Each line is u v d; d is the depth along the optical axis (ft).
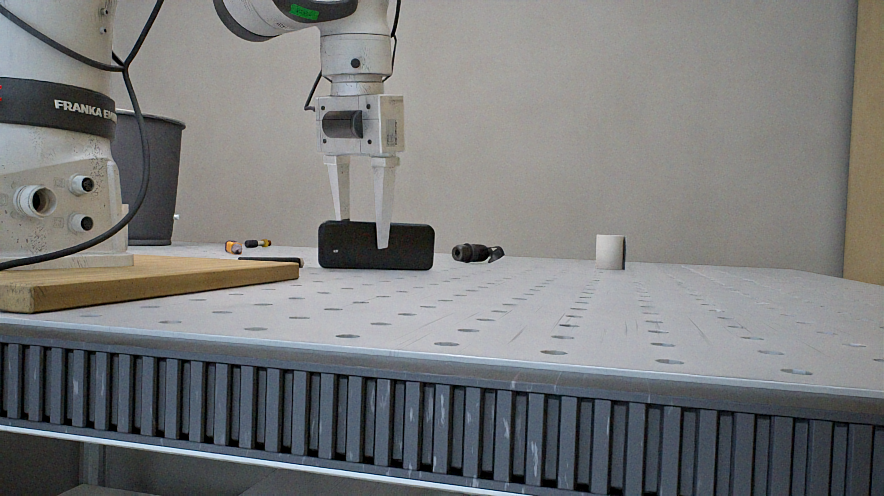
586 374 0.937
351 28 2.691
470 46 5.780
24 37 1.704
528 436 0.876
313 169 6.167
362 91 2.771
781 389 0.887
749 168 5.251
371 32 2.713
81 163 1.761
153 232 4.750
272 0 2.468
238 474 6.428
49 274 1.457
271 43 6.245
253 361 0.969
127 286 1.478
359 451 0.935
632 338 1.219
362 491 3.565
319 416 0.950
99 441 1.199
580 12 5.545
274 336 1.099
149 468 6.674
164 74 6.536
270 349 1.038
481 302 1.747
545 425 0.873
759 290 2.548
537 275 2.973
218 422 0.989
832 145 5.104
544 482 0.887
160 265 1.878
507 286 2.301
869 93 4.665
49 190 1.628
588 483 0.868
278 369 0.963
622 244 3.733
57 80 1.748
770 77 5.200
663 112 5.401
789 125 5.174
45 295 1.267
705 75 5.317
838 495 0.796
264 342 1.074
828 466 0.789
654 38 5.406
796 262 5.183
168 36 6.516
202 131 6.445
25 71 1.709
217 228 6.427
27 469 6.269
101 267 1.720
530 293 2.063
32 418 1.073
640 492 0.842
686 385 0.890
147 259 2.140
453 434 0.911
